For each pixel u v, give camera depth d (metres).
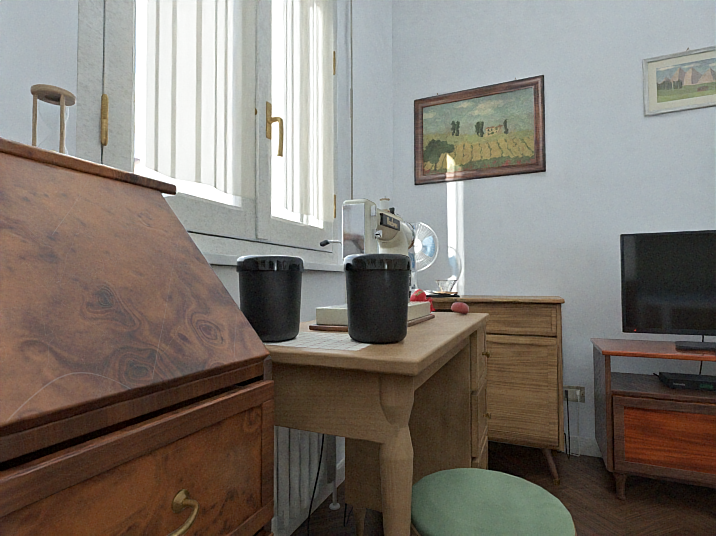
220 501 0.460
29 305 0.353
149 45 0.875
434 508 0.721
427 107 2.391
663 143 1.921
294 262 0.746
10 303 0.342
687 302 1.643
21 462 0.592
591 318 2.022
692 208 1.869
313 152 1.516
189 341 0.461
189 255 0.583
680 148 1.893
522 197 2.168
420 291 1.386
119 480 0.350
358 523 1.318
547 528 0.667
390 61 2.465
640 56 1.968
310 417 0.668
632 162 1.969
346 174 1.863
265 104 1.288
